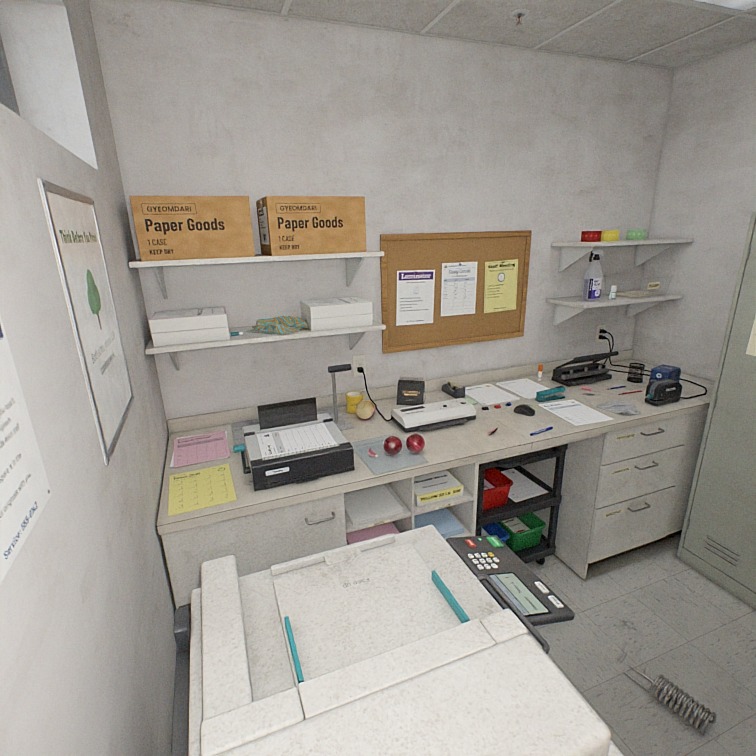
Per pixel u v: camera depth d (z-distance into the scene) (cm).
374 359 235.2
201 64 173.1
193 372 204.1
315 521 158.1
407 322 234.6
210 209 163.0
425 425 201.3
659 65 245.3
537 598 101.1
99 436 91.7
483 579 98.7
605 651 193.1
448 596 82.9
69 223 91.6
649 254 271.1
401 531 193.4
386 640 76.4
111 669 79.1
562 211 251.6
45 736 52.2
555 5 176.4
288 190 197.0
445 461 173.7
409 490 178.2
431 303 236.6
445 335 245.3
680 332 269.0
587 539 226.6
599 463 212.6
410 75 202.0
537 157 236.5
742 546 213.7
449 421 204.7
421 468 170.4
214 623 79.0
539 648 70.0
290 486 159.1
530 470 262.2
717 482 220.7
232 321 204.0
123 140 171.0
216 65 175.0
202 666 71.9
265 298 206.4
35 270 70.1
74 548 69.7
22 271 64.9
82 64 130.0
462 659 68.5
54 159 88.7
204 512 145.3
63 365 76.7
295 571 100.5
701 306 255.6
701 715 159.5
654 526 239.8
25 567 53.2
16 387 56.9
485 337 254.4
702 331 256.9
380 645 75.5
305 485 159.5
